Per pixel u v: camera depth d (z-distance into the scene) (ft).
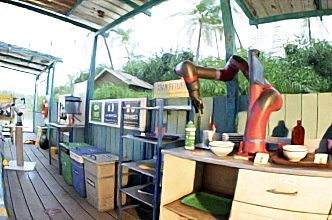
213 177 4.791
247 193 2.566
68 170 8.170
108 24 9.853
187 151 3.929
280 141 3.531
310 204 1.702
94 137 10.266
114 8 9.076
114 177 6.380
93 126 10.408
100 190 6.034
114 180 6.380
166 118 6.531
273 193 2.228
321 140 2.739
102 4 8.762
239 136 3.825
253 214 2.395
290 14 5.688
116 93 44.069
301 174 1.935
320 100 2.958
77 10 9.453
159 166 4.574
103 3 8.668
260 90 3.117
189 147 4.099
